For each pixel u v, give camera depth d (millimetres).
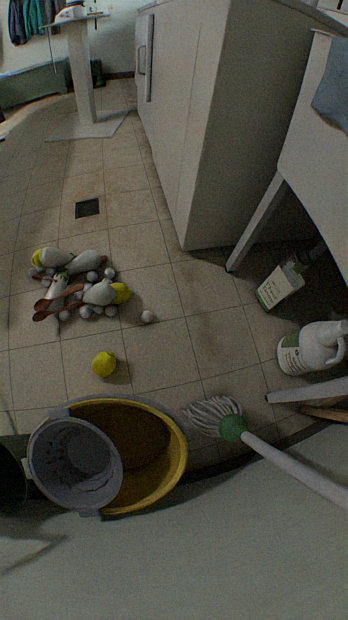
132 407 702
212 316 838
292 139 338
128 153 1166
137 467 630
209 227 777
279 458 277
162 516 377
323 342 592
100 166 1108
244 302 869
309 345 619
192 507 399
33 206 978
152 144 1027
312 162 316
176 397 728
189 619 88
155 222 974
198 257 924
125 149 1183
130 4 885
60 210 973
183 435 453
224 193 629
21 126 1355
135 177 1082
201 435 688
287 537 206
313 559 136
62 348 753
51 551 226
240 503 366
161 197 1035
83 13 464
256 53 233
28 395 680
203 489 485
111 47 1421
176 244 939
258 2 119
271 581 126
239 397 741
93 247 906
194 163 540
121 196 1023
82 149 1175
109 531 323
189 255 924
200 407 662
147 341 788
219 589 136
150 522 355
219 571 174
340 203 291
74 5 381
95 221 957
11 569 140
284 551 177
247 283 900
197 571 183
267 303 814
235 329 827
